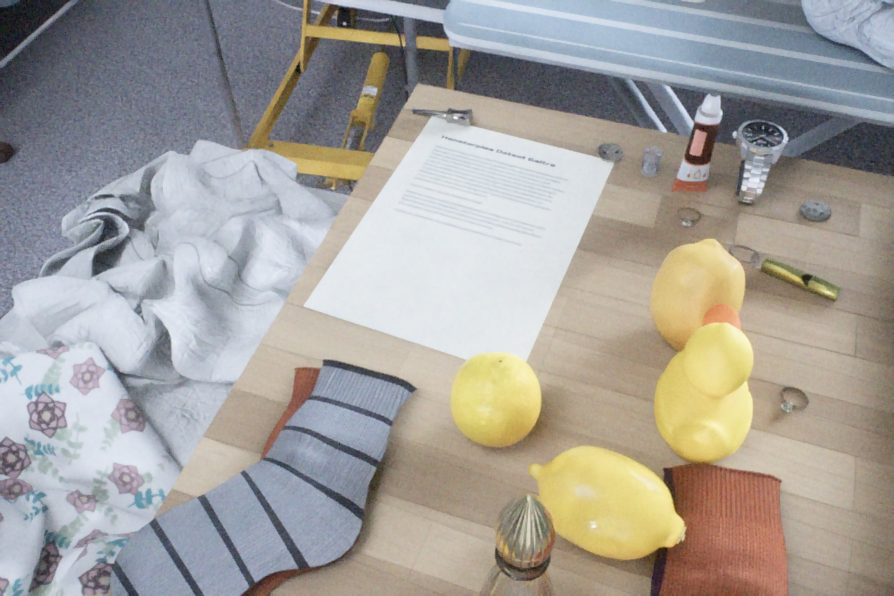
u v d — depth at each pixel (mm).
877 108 776
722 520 525
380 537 547
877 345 635
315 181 2045
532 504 371
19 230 1960
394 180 761
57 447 789
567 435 592
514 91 2251
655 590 516
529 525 374
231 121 1795
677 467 555
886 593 517
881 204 729
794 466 573
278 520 532
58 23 2505
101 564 677
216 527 532
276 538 527
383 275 689
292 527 530
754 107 2187
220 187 1003
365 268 694
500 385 543
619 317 657
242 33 2451
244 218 870
